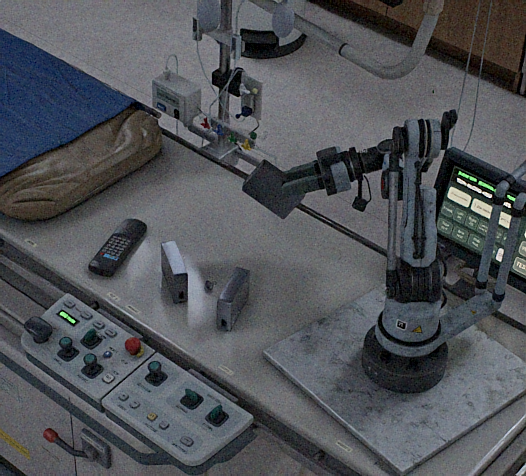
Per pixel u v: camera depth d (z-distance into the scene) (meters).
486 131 4.386
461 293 2.525
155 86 2.915
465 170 2.466
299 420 2.226
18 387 2.769
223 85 2.738
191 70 4.609
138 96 4.460
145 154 2.753
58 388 2.639
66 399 2.639
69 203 2.624
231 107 4.432
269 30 4.671
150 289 2.475
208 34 2.686
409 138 2.101
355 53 2.932
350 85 4.578
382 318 2.247
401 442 2.174
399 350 2.222
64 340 2.308
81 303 2.420
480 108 4.498
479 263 2.498
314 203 4.026
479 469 2.163
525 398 2.291
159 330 2.387
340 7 5.011
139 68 4.604
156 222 2.638
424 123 2.108
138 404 2.238
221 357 2.338
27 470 2.965
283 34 2.583
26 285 2.809
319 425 2.219
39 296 2.783
